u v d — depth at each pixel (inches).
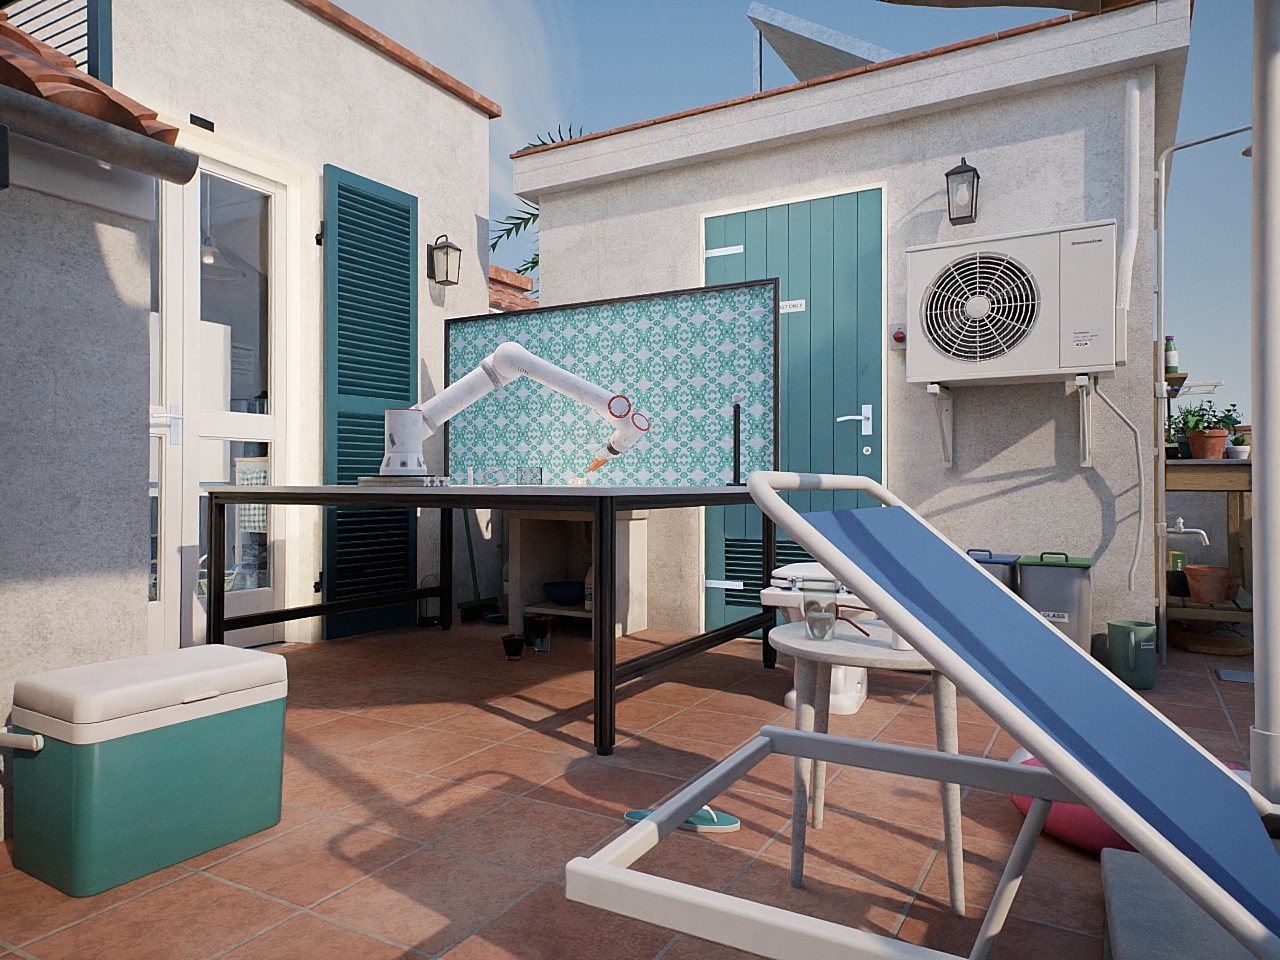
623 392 148.63
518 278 366.60
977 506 137.45
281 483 153.11
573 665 134.43
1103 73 128.79
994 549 136.12
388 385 163.75
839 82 145.63
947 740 58.11
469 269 189.87
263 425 150.05
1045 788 48.13
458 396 113.82
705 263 162.35
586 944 53.75
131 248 78.84
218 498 124.47
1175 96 136.71
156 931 55.71
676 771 85.43
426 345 178.02
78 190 74.27
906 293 143.42
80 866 60.19
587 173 171.34
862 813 74.90
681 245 164.90
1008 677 33.72
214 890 61.09
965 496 138.37
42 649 72.35
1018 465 134.50
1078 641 118.53
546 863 64.98
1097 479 129.06
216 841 67.84
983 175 137.62
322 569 152.29
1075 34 127.87
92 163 75.29
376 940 54.32
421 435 108.65
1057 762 28.28
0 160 58.55
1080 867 64.94
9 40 79.43
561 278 179.10
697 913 33.02
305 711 107.89
